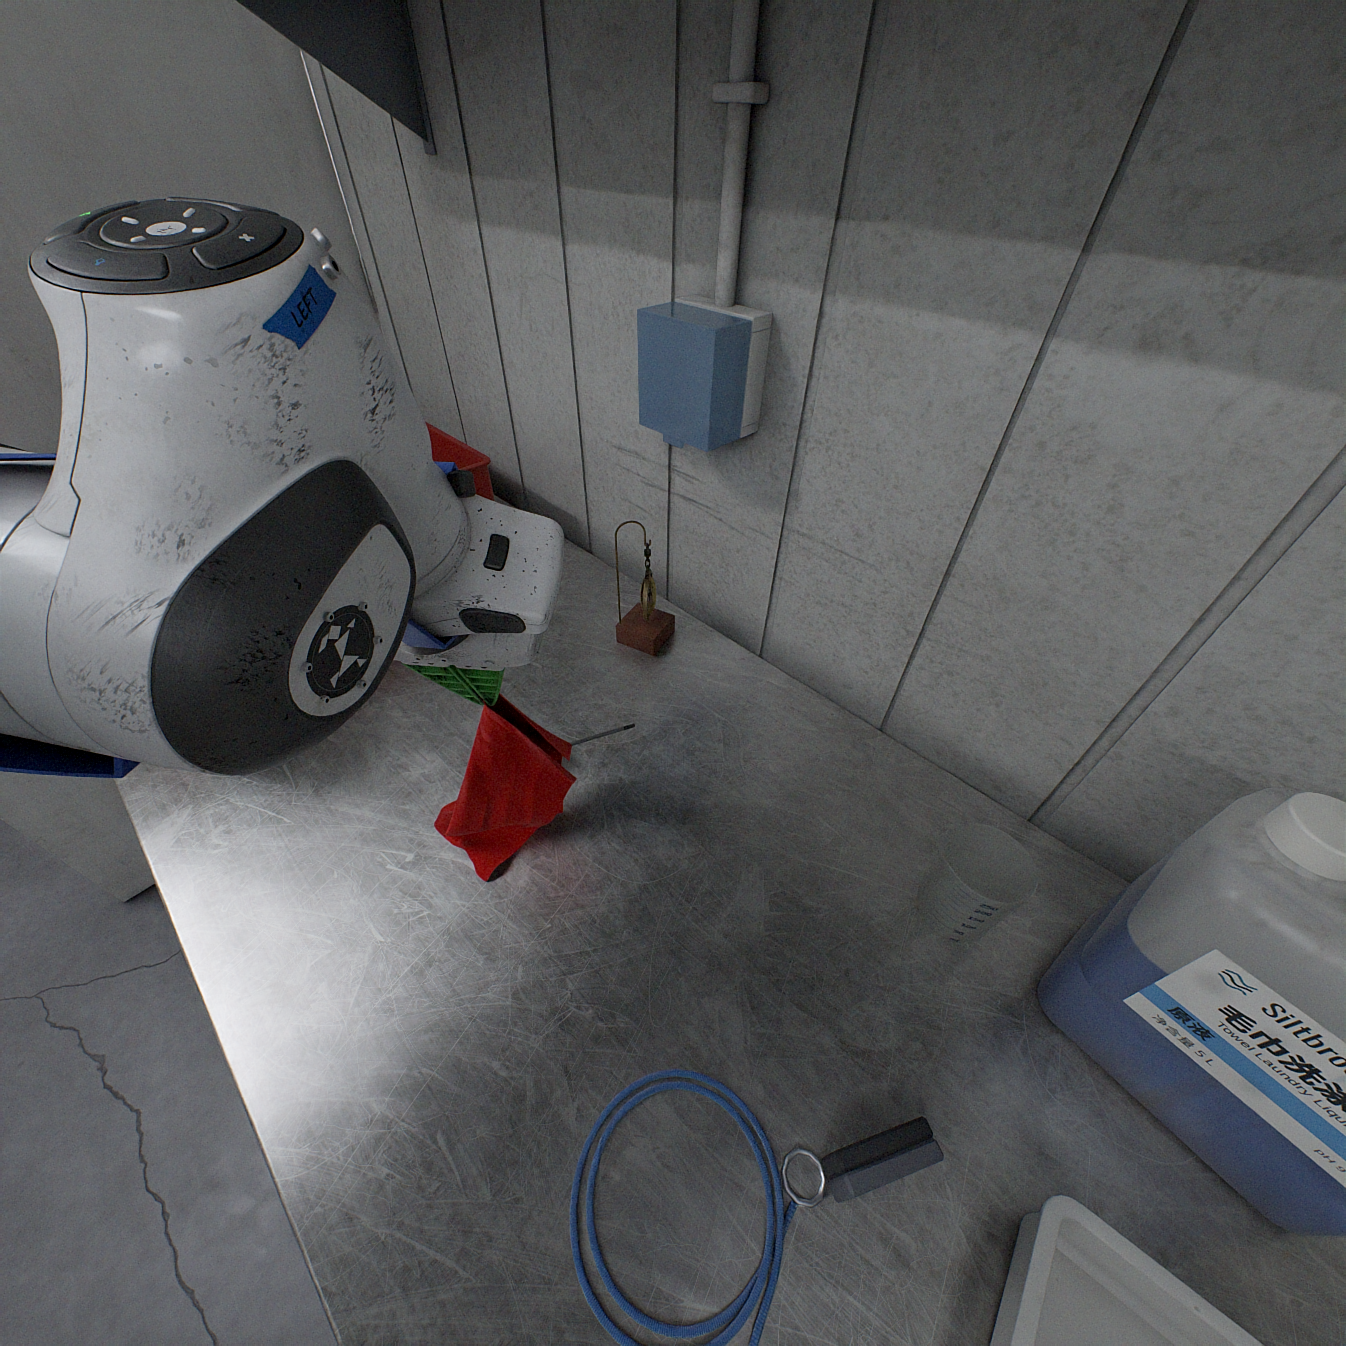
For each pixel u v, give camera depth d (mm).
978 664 588
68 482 152
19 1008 1181
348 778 623
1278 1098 339
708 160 530
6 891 1355
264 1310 890
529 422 947
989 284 428
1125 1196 391
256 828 578
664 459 765
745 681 742
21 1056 1121
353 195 985
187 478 157
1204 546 415
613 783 625
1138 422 407
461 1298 351
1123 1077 426
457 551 281
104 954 1259
